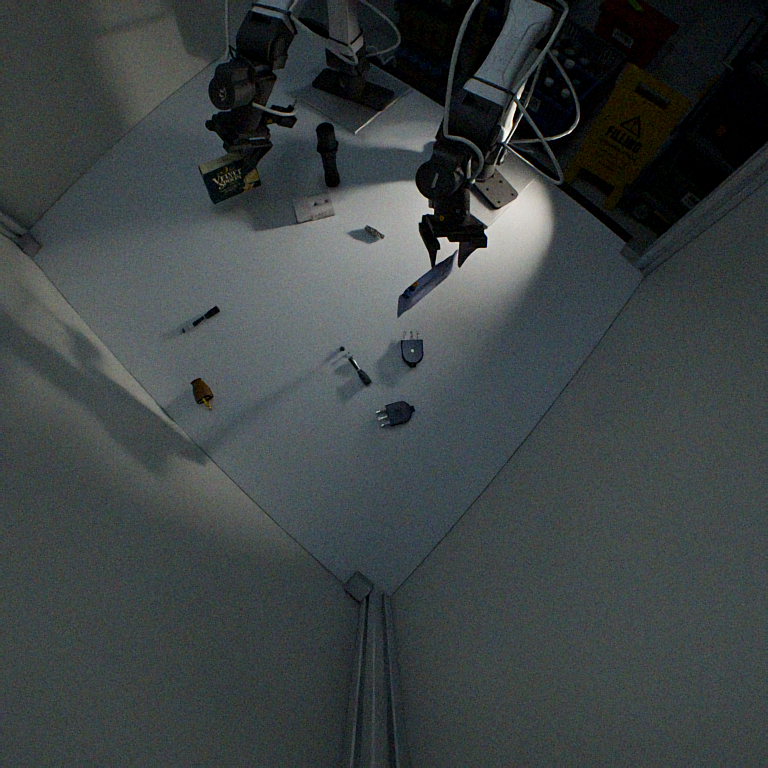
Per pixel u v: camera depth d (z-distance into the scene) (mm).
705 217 670
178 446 732
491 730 255
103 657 223
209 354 871
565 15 490
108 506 381
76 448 418
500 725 252
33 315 622
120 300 893
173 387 860
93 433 484
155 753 190
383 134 957
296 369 865
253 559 567
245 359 869
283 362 867
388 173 938
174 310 887
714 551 210
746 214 525
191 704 246
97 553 307
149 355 872
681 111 1339
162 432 722
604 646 233
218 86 601
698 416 327
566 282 894
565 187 937
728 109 1281
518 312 882
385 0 2114
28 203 879
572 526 398
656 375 472
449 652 408
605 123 1556
